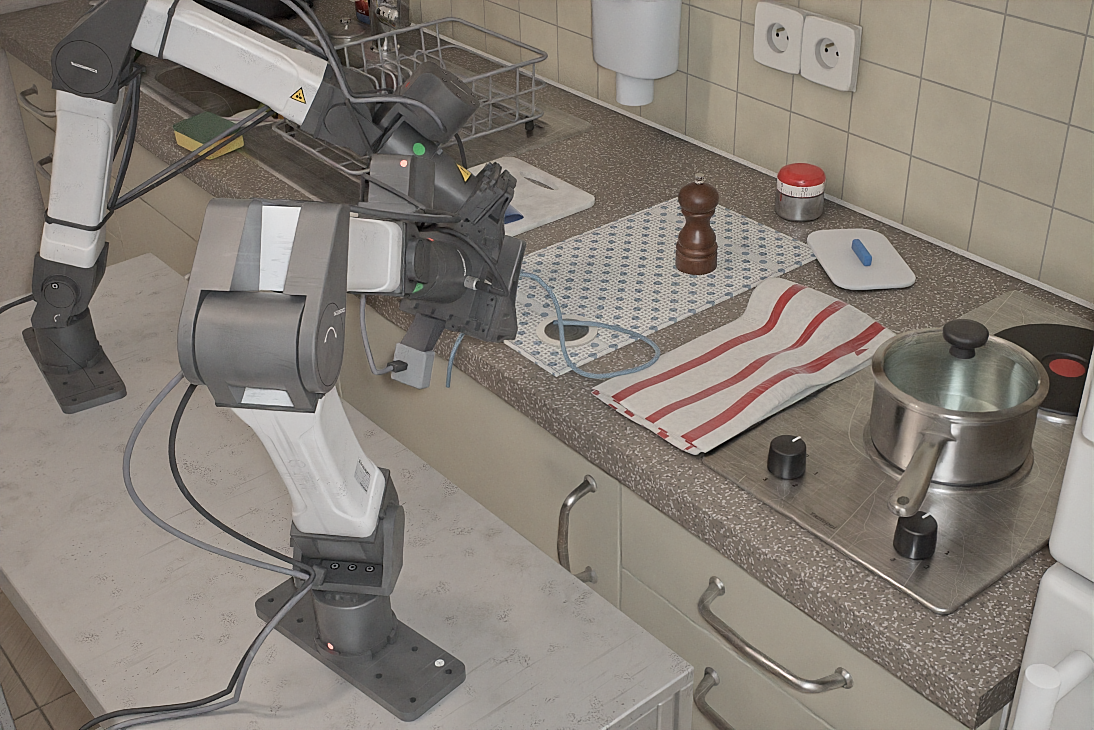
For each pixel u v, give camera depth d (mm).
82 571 1198
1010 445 1189
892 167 1657
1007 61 1474
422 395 1654
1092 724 873
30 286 2853
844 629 1105
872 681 1145
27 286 2849
